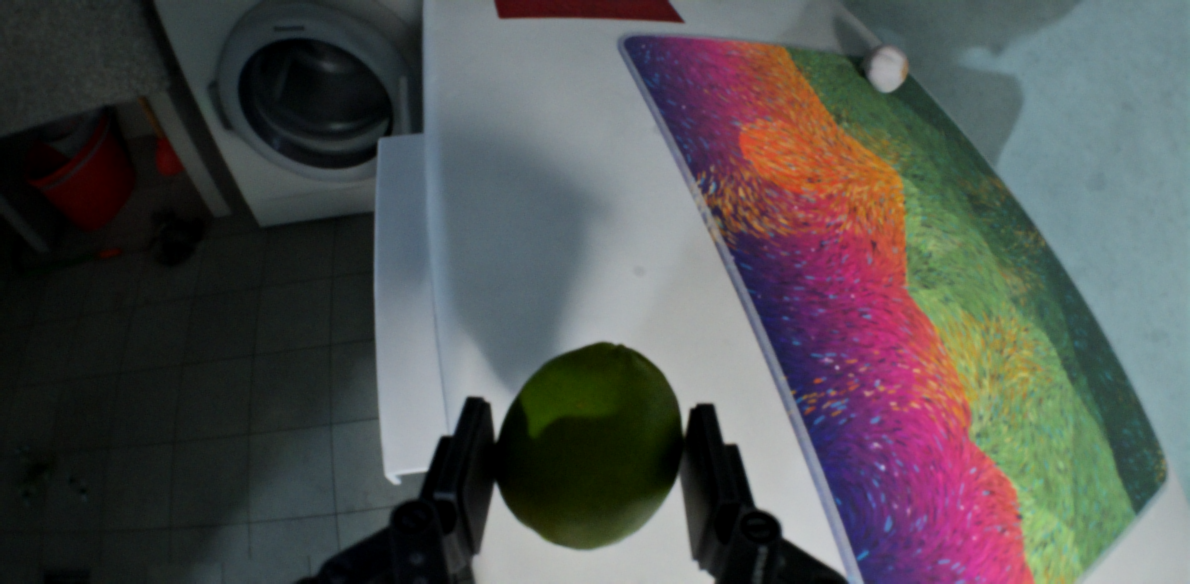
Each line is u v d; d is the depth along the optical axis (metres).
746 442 0.235
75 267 1.052
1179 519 0.241
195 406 0.951
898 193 0.360
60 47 0.623
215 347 1.034
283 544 0.848
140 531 0.778
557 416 0.133
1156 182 0.329
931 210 0.358
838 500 0.221
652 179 0.322
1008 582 0.204
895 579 0.202
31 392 0.846
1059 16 0.387
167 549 0.777
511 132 0.326
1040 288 0.338
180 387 0.964
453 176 0.297
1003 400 0.269
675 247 0.293
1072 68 0.392
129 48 0.706
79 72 0.686
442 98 0.336
